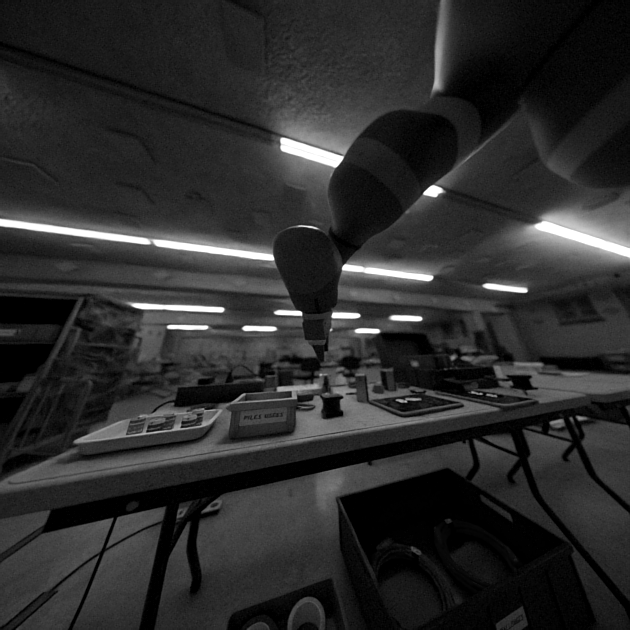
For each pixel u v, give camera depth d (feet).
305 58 4.808
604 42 0.418
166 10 4.100
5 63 4.532
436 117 0.693
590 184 0.597
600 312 20.568
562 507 2.712
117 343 5.960
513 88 0.656
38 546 2.336
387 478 3.453
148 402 10.414
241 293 16.957
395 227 11.260
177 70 4.951
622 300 19.751
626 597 1.603
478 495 2.488
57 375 4.372
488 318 31.458
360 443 1.226
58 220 10.016
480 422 1.563
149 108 5.408
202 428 1.209
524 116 6.111
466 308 24.953
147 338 34.614
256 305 26.951
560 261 16.091
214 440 1.172
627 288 19.532
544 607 1.488
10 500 0.757
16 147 6.606
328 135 6.493
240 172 7.699
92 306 5.039
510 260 15.685
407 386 2.789
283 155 7.096
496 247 13.689
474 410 1.646
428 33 4.482
